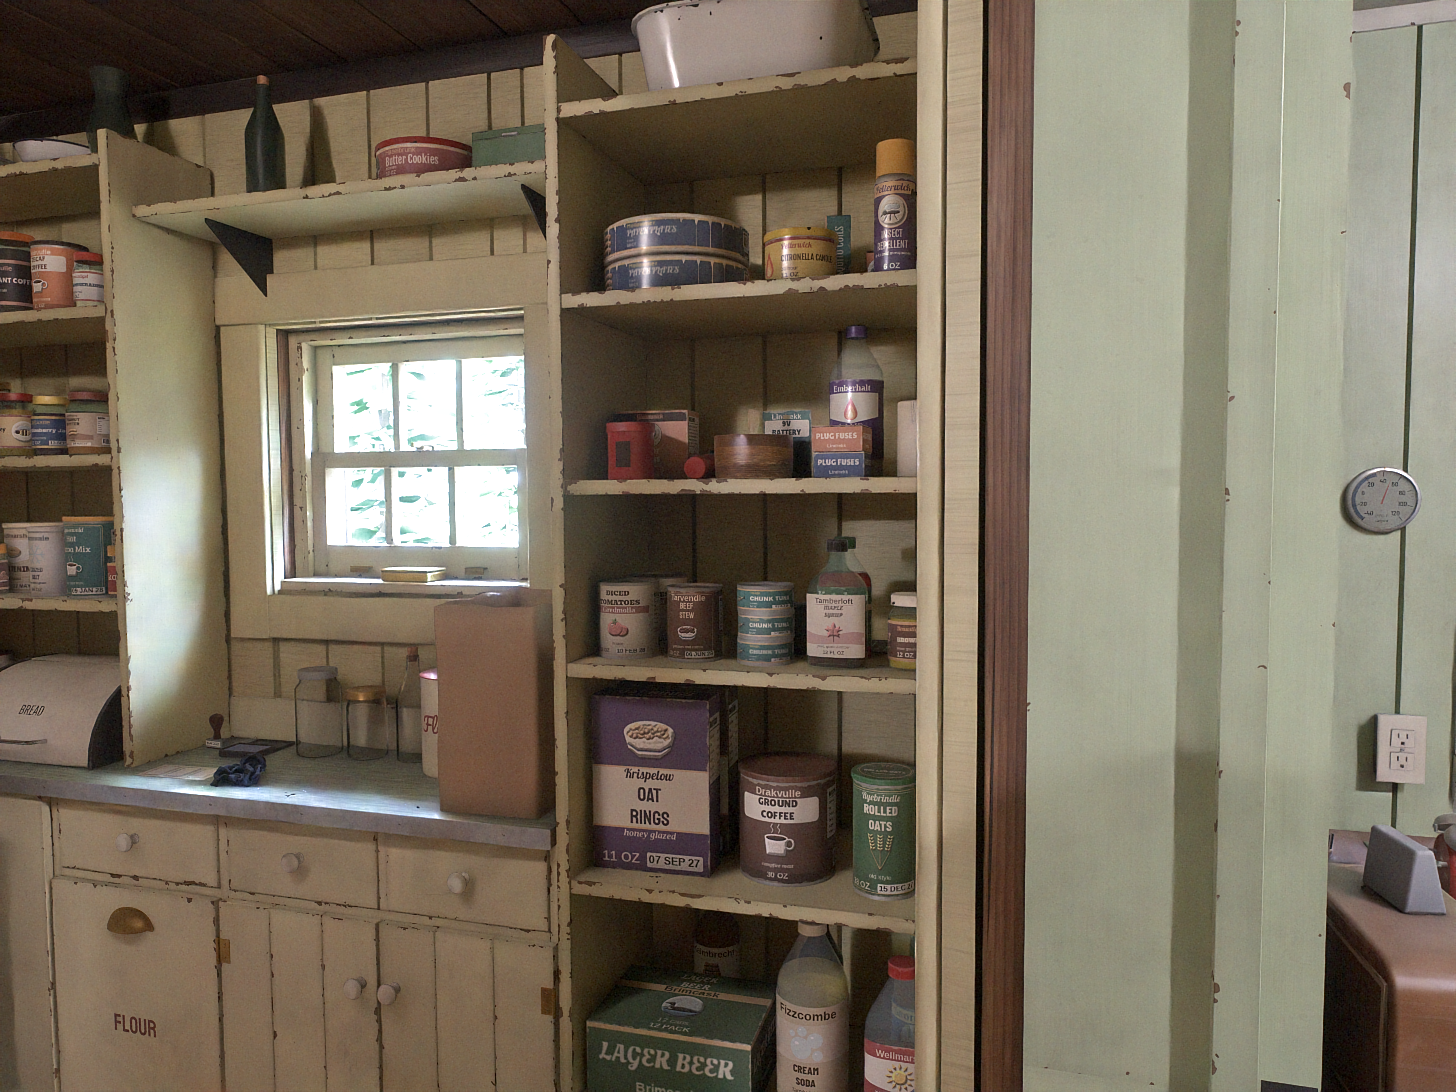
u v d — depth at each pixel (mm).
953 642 779
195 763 1965
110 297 1885
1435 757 1729
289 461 2174
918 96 766
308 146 2050
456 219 1943
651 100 1458
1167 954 733
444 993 1652
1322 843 699
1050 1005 759
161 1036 1836
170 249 2008
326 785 1810
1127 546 724
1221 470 704
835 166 1735
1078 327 725
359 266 2009
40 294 1977
